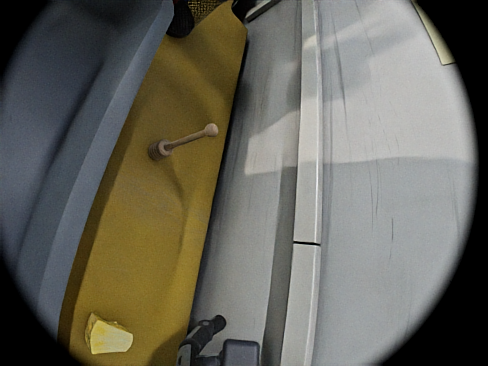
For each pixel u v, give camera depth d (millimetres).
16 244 149
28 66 171
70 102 199
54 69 190
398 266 162
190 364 145
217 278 289
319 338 179
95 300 193
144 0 217
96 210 209
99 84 196
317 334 182
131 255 227
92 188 146
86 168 144
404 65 220
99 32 227
